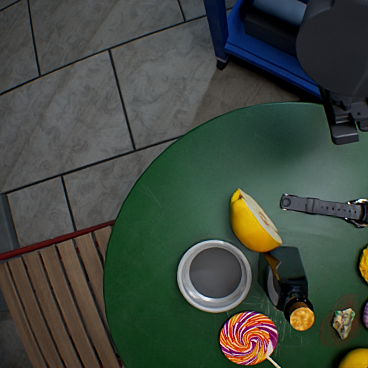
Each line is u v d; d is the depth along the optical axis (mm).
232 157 563
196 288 559
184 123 1298
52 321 872
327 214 522
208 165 569
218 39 1021
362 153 529
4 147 1421
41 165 1389
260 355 536
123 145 1333
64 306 867
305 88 1039
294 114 549
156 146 1314
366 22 146
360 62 166
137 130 1326
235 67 1271
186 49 1302
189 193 573
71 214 1365
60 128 1378
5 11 1446
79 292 860
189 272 562
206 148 570
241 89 1266
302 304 318
